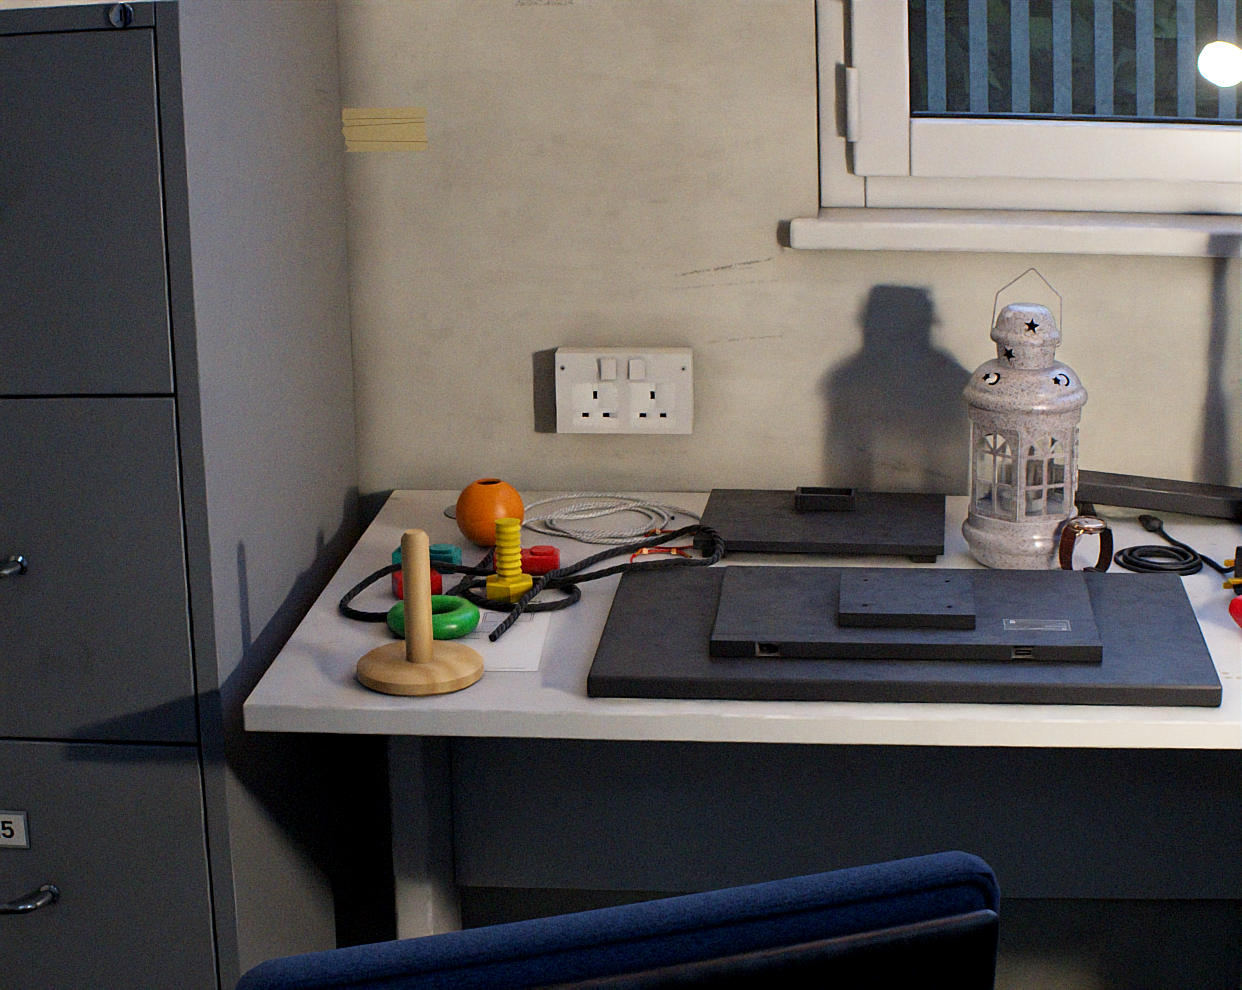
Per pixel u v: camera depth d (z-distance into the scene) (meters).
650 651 2.137
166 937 2.282
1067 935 2.803
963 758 2.577
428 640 2.142
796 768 2.613
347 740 2.735
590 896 2.891
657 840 2.665
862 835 2.623
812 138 2.583
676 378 2.651
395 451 2.770
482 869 2.711
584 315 2.686
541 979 1.263
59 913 2.295
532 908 2.909
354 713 2.094
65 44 2.044
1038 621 2.125
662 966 1.267
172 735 2.219
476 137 2.647
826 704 2.050
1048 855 2.593
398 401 2.752
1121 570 2.372
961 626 2.118
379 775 2.891
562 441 2.733
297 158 2.452
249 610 2.296
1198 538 2.467
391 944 1.259
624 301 2.673
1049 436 2.329
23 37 2.049
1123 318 2.580
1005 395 2.319
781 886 1.305
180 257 2.084
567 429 2.689
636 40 2.585
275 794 2.406
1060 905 2.794
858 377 2.653
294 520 2.469
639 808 2.658
